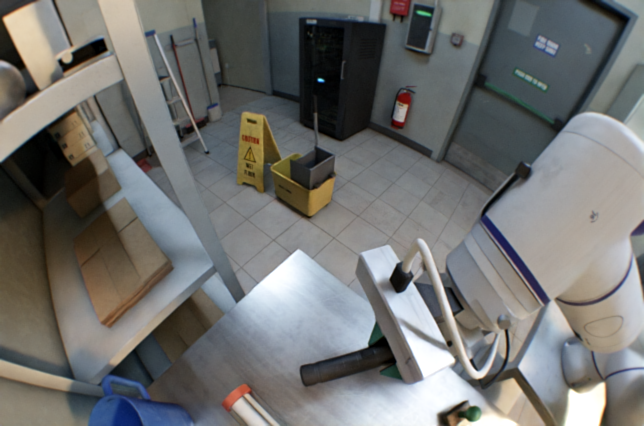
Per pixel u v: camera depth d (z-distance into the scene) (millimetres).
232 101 3083
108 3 91
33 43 104
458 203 1912
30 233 472
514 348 1227
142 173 665
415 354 119
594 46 502
